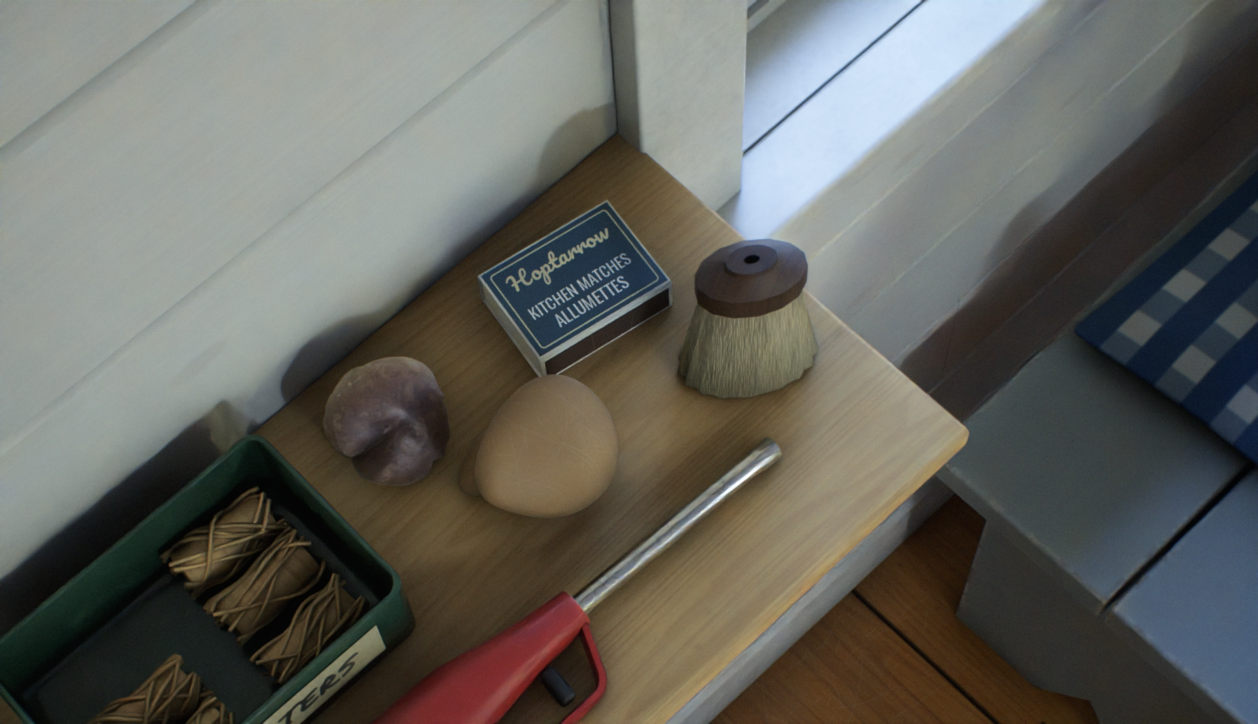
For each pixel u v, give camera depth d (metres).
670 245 0.938
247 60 0.723
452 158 0.873
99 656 0.868
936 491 1.902
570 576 0.874
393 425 0.873
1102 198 1.671
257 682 0.859
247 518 0.863
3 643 0.823
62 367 0.771
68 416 0.797
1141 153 1.662
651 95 0.925
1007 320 1.726
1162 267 1.510
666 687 0.851
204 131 0.734
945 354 1.654
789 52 1.108
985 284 1.597
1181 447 1.480
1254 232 1.501
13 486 0.803
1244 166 1.574
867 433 0.893
